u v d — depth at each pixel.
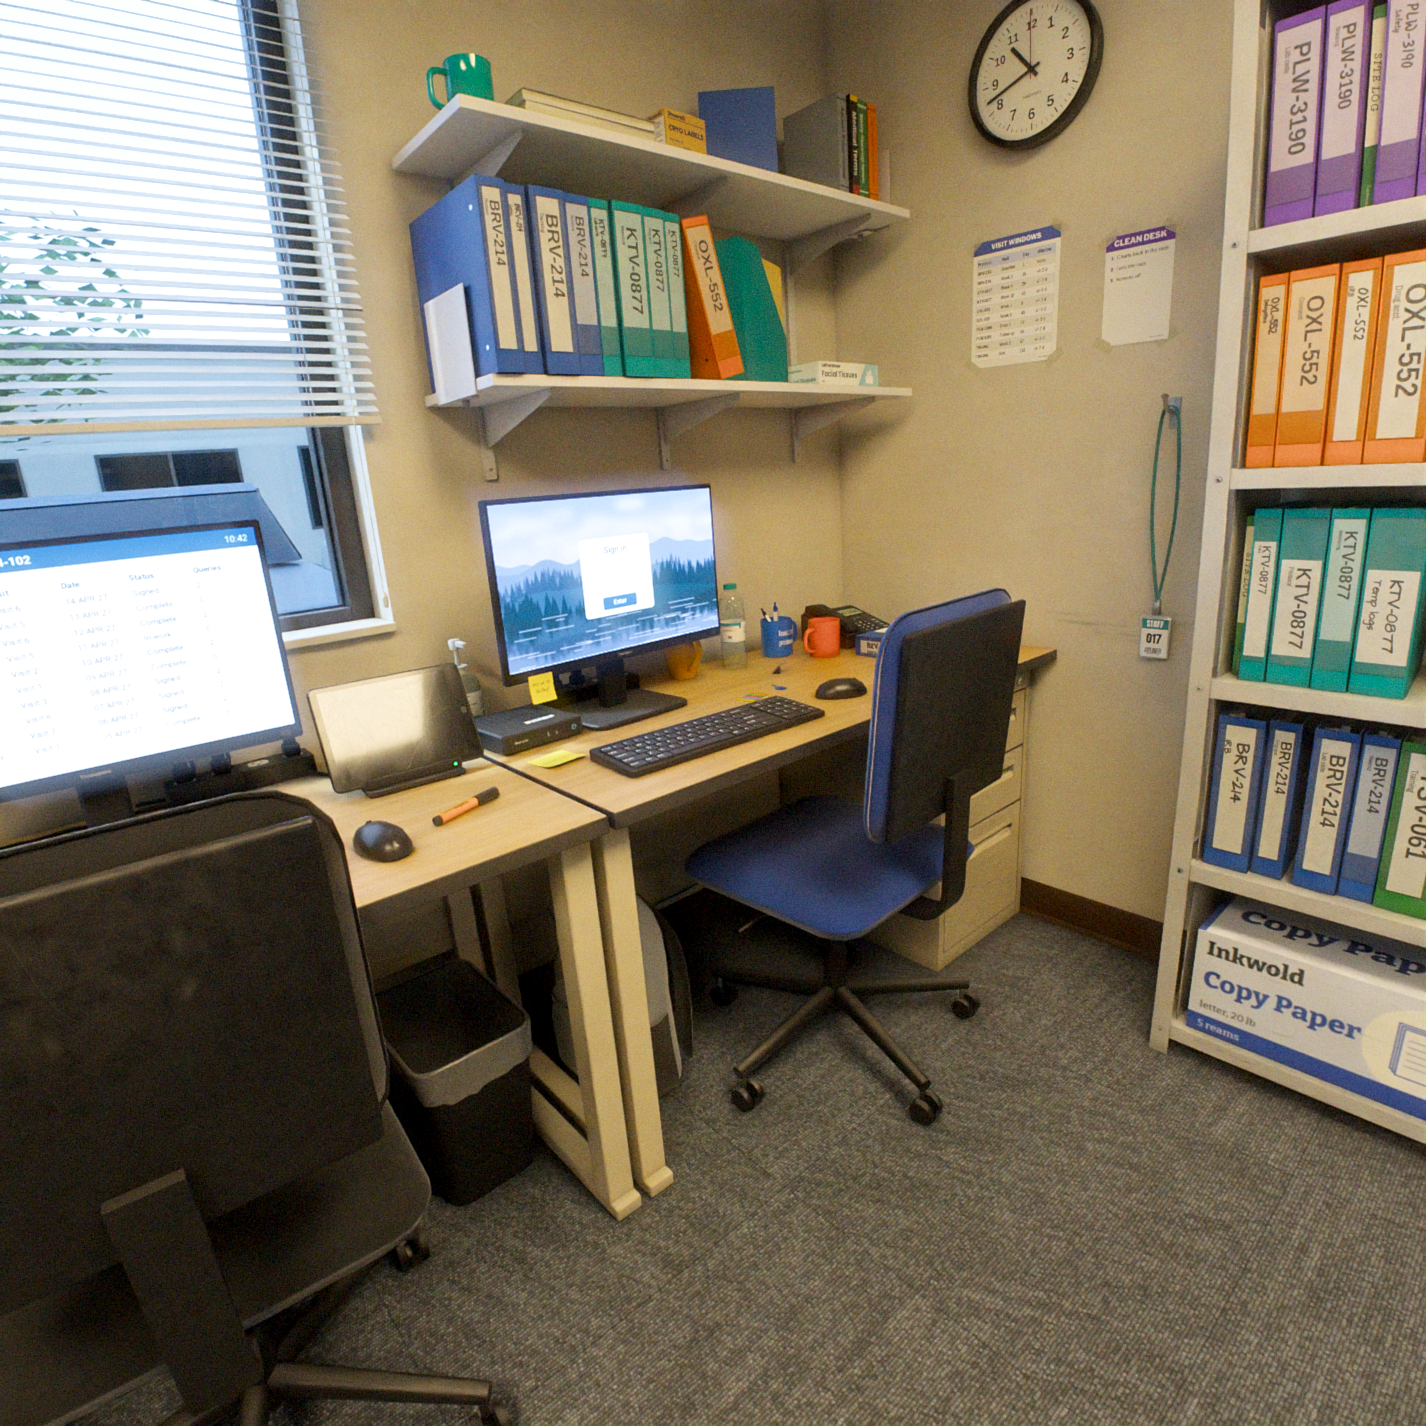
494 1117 1.375
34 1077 0.557
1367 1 1.041
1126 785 1.895
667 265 1.485
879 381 2.148
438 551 1.596
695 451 1.971
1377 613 1.212
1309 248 1.183
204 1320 0.665
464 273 1.305
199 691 1.121
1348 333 1.158
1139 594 1.771
